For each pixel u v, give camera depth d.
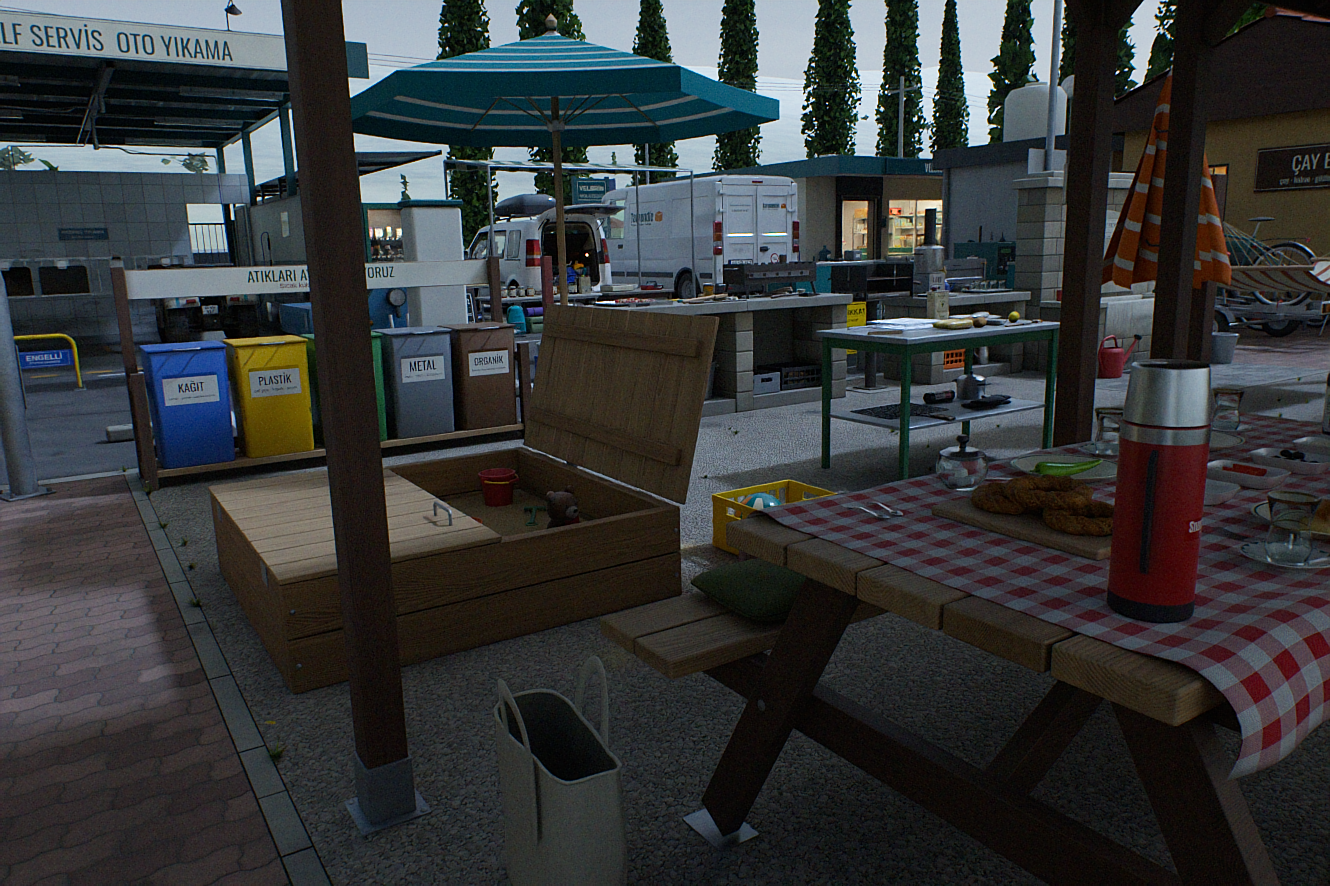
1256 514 1.453
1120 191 8.942
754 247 17.747
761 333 7.510
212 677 2.771
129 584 3.590
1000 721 2.409
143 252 15.827
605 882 1.602
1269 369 8.423
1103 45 2.955
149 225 15.812
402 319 7.947
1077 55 3.018
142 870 1.907
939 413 5.014
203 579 3.625
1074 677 1.043
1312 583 1.213
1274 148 12.306
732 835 1.964
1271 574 1.258
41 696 2.683
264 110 14.699
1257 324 11.670
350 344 1.854
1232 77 12.421
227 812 2.099
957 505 1.563
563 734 1.863
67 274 15.277
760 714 1.781
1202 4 3.207
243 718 2.520
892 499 1.664
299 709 2.567
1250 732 0.952
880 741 1.580
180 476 5.350
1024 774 1.450
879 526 1.513
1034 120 17.601
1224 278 5.626
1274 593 1.182
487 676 2.737
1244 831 1.059
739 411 6.940
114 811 2.114
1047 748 1.473
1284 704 0.992
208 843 1.990
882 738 1.575
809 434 6.078
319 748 2.361
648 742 2.350
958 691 2.574
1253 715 0.958
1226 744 2.274
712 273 17.425
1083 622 1.116
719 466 5.262
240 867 1.909
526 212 17.677
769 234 17.895
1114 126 13.801
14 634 3.135
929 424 4.735
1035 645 1.077
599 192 23.247
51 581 3.646
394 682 2.014
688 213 17.877
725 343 6.930
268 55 10.633
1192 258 3.413
